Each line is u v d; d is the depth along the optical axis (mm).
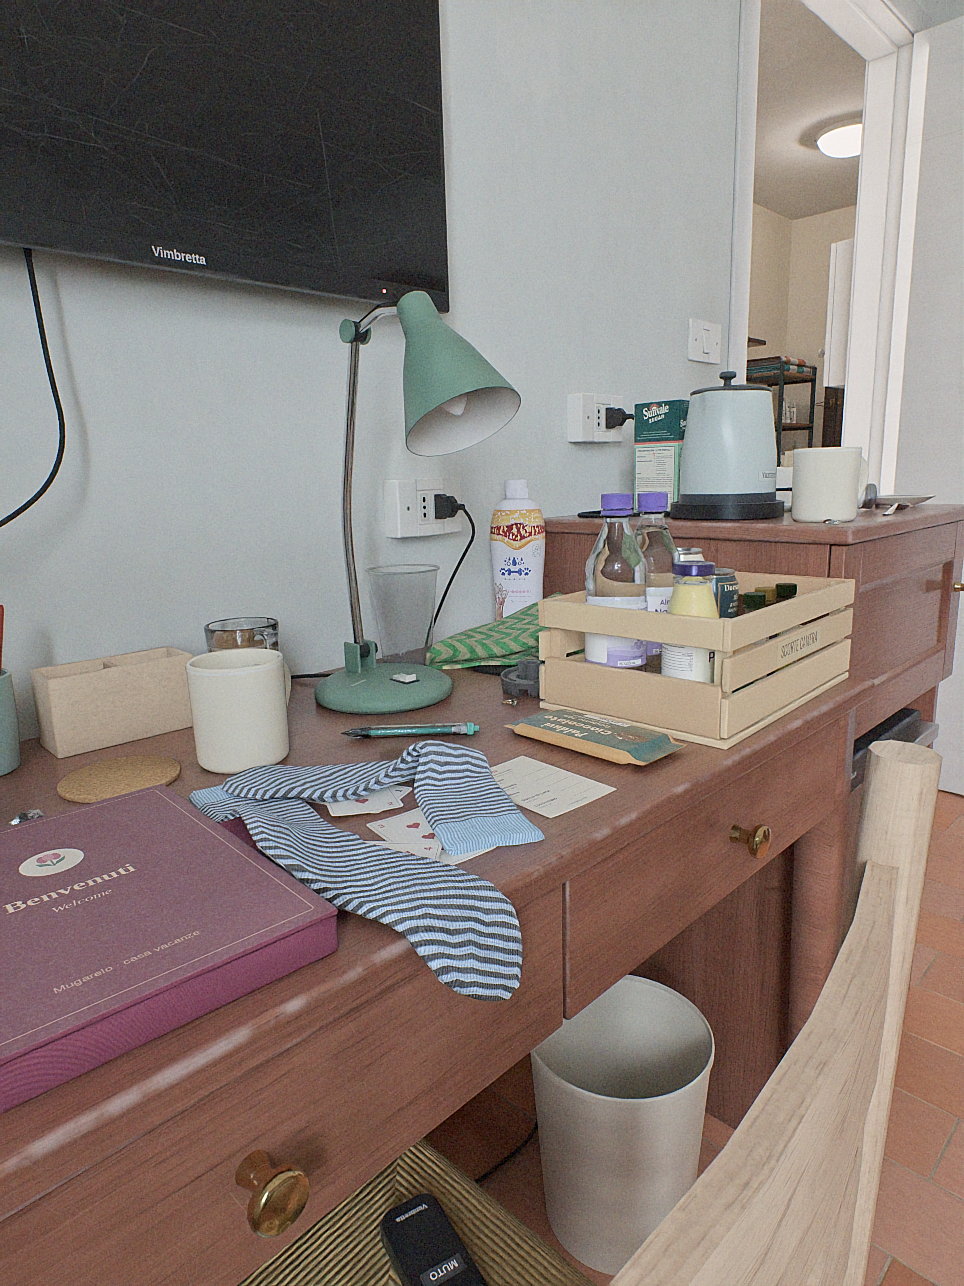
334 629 1047
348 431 853
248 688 655
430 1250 546
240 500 929
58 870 460
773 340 5858
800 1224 216
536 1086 1012
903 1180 1113
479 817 549
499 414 772
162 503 864
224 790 604
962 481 2226
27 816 551
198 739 672
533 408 1267
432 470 1133
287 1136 401
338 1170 429
